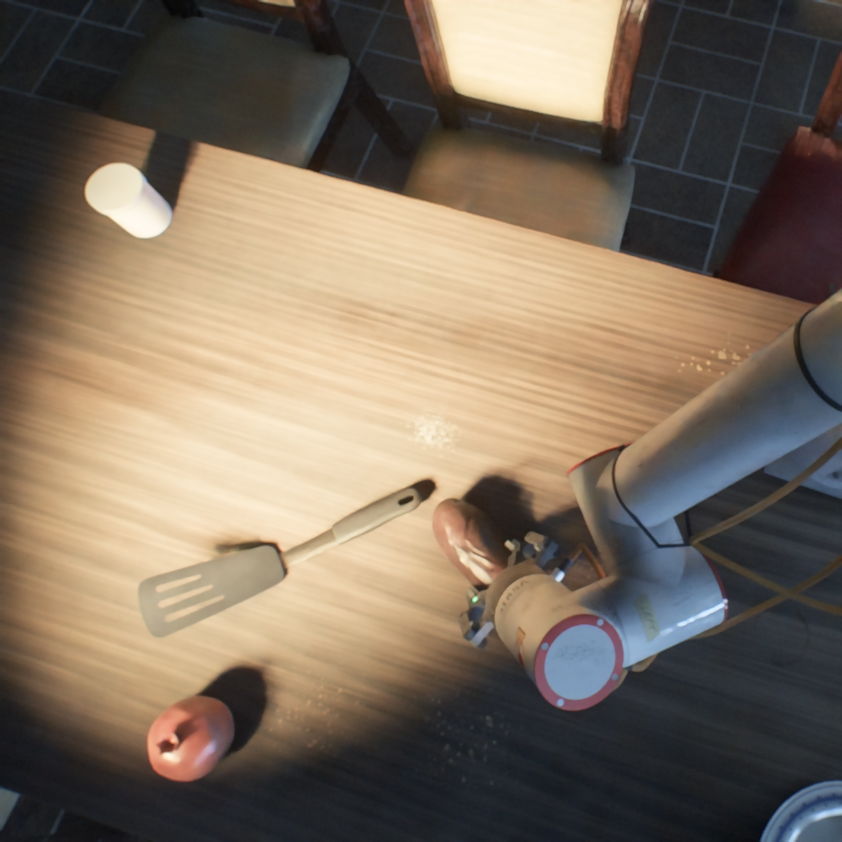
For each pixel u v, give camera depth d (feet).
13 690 2.994
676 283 3.580
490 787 2.905
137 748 2.934
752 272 4.629
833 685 3.032
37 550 3.164
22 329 3.471
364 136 6.721
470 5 4.063
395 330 3.490
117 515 3.212
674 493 2.109
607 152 4.796
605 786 2.910
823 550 3.198
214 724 2.793
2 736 2.942
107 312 3.502
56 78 6.879
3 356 3.430
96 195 3.384
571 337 3.488
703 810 2.888
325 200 3.699
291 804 2.879
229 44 5.104
